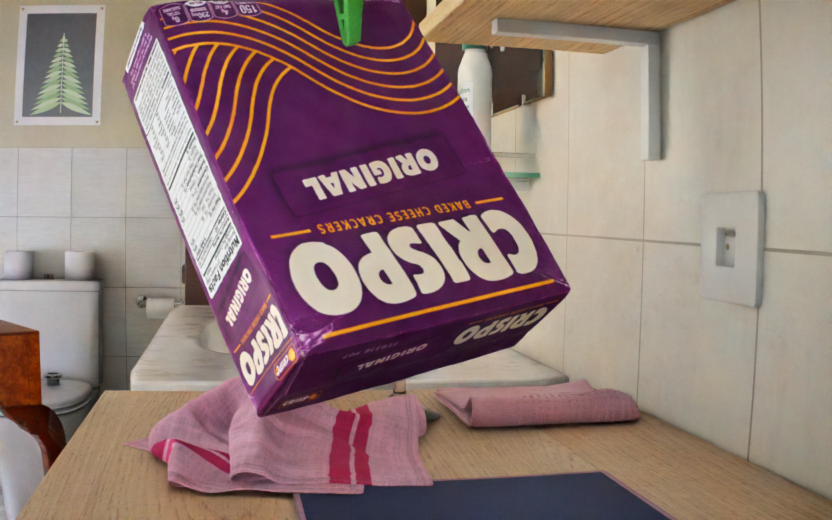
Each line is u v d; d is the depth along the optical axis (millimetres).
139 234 3248
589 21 745
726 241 672
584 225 967
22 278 3037
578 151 984
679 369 748
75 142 3189
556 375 994
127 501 515
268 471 557
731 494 542
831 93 538
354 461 601
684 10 684
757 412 624
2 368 1845
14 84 3136
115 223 3231
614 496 537
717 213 670
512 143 1223
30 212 3171
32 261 3079
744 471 594
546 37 762
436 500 531
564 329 1023
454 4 718
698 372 715
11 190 3154
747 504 520
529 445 678
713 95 692
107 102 3203
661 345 783
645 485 569
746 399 640
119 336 3252
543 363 1092
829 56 538
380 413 682
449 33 818
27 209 3168
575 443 684
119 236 3235
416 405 702
